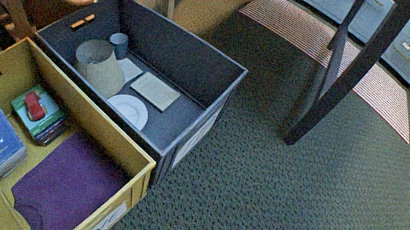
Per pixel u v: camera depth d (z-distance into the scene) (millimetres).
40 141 745
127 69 963
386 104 922
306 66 1059
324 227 605
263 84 972
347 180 695
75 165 690
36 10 840
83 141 739
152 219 660
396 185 648
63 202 643
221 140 813
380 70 1098
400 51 952
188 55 783
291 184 707
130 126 522
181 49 792
